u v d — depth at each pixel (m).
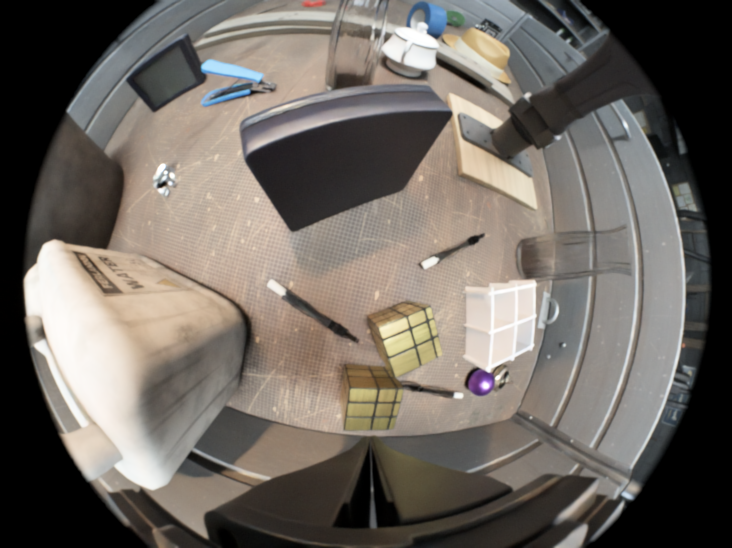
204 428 0.095
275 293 0.207
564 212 0.281
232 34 0.144
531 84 0.292
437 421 0.245
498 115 0.294
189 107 0.167
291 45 0.202
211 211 0.190
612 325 0.143
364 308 0.226
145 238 0.162
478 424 0.264
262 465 0.121
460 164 0.247
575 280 0.245
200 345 0.100
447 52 0.226
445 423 0.249
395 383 0.184
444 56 0.231
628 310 0.113
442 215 0.248
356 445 0.060
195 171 0.181
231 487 0.076
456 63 0.239
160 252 0.171
